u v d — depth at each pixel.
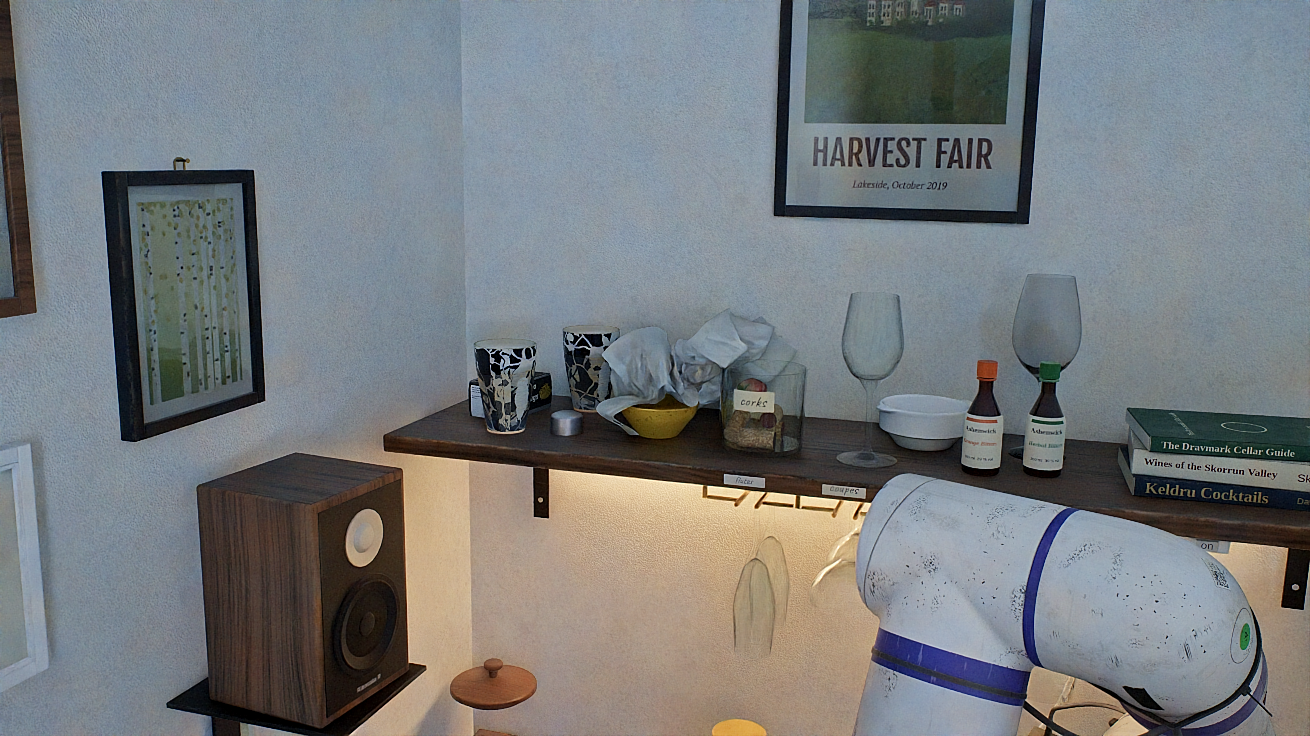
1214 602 0.739
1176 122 1.409
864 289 1.566
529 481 1.782
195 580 1.215
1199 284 1.433
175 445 1.171
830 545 1.645
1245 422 1.309
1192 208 1.420
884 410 1.422
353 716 1.156
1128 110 1.424
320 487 1.139
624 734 1.808
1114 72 1.421
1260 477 1.215
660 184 1.631
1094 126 1.439
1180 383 1.460
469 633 1.857
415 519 1.660
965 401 1.472
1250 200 1.399
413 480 1.646
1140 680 0.758
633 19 1.601
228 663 1.164
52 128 0.996
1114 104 1.427
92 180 1.042
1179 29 1.390
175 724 1.201
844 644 1.665
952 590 0.825
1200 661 0.739
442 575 1.753
